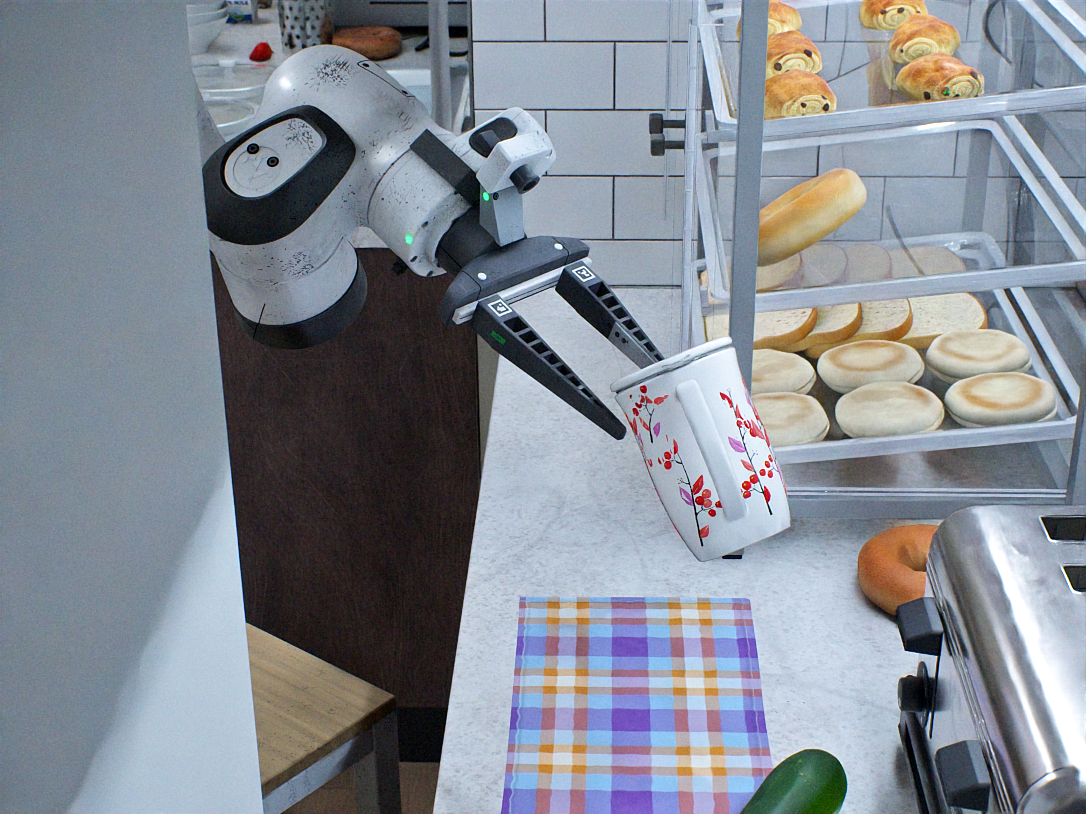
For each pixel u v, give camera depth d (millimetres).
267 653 1706
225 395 2398
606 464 1651
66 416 623
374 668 2581
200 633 833
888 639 1378
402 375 2377
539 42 1942
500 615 1413
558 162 1999
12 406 566
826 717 1284
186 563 804
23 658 578
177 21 780
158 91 748
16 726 572
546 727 1274
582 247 1205
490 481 1622
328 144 1174
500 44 1943
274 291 1216
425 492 2453
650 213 2022
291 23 3022
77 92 633
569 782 1216
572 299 1193
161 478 757
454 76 2924
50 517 605
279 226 1163
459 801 1199
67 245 623
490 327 1138
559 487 1611
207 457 845
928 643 1101
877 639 1378
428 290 2322
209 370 848
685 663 1348
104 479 671
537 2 1922
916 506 1484
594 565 1483
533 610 1418
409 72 2968
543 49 1944
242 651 931
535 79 1958
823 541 1517
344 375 2379
